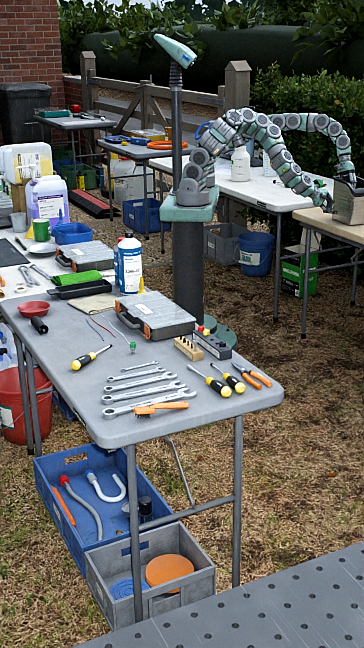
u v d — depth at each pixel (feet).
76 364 6.686
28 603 7.390
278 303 15.315
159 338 7.349
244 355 12.924
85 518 8.579
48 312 8.154
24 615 7.253
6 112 28.383
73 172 25.863
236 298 15.640
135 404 6.070
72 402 6.203
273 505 8.861
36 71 30.304
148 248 19.291
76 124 24.774
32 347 7.269
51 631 7.007
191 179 11.230
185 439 10.316
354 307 15.056
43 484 8.774
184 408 6.038
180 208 11.450
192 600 7.242
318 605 4.078
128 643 3.844
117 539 7.658
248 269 16.907
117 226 21.483
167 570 7.536
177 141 11.882
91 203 23.100
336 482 9.295
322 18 41.429
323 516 8.645
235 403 6.124
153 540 7.761
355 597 4.131
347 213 11.735
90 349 7.197
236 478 6.746
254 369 6.727
